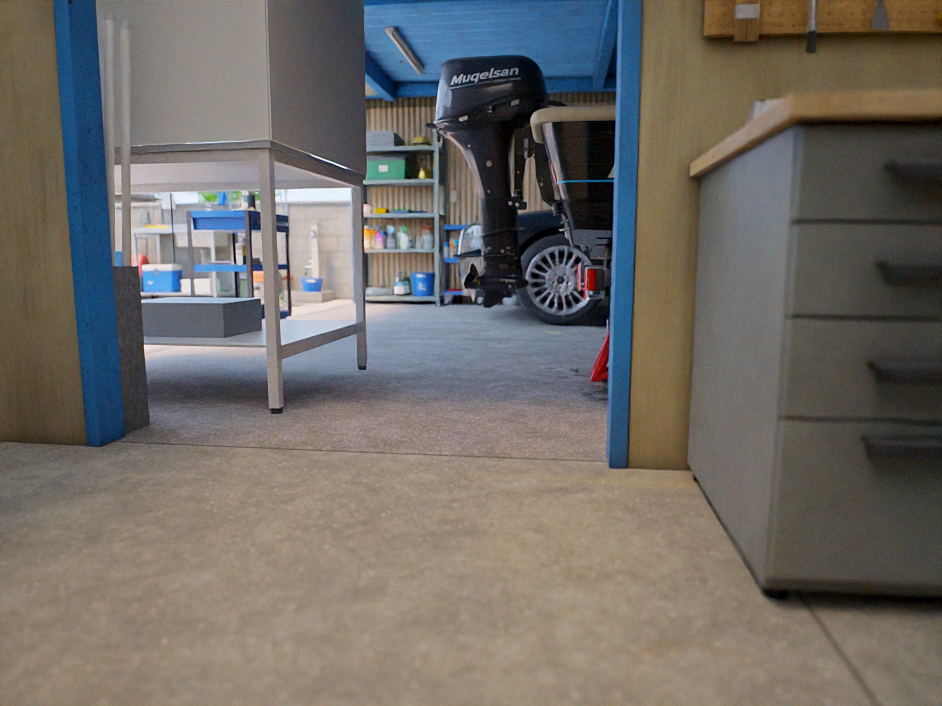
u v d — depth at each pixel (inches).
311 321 120.84
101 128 71.91
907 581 37.64
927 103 33.23
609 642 36.18
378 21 210.45
